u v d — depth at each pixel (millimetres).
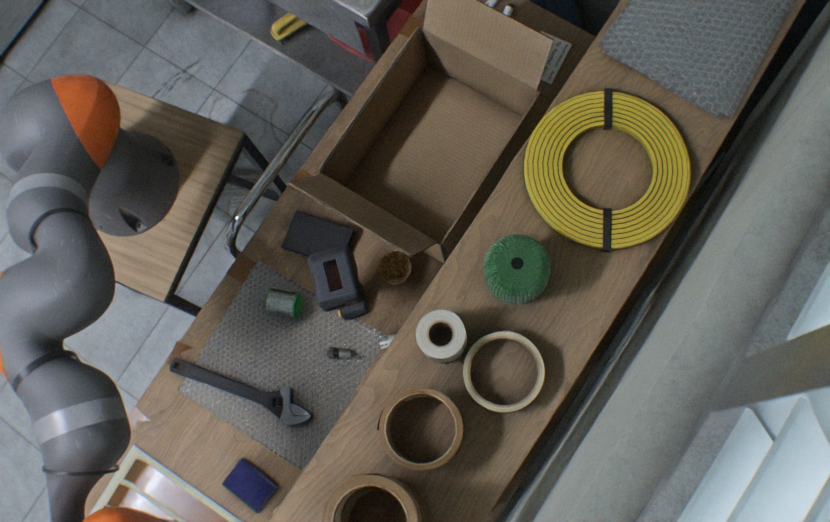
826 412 456
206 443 1645
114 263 1874
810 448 483
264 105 2651
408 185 1721
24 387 1213
